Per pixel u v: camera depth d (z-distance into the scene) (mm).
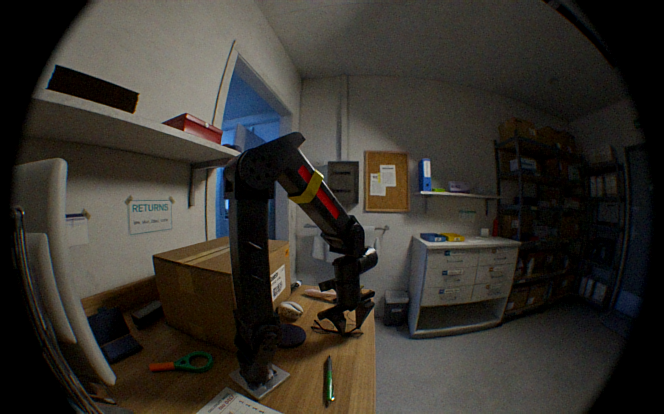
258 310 266
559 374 393
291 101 1778
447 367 1054
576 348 463
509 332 1204
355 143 1969
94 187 269
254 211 262
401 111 1873
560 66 603
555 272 1215
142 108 395
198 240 763
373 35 1245
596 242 857
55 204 56
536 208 1270
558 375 393
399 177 1902
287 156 277
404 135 1885
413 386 944
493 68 1229
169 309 357
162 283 354
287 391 258
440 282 1419
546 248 1598
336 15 1027
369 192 1956
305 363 344
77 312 67
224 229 3228
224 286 330
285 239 1887
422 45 1262
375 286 2003
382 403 835
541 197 1563
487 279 1343
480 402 609
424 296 1444
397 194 1913
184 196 675
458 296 1394
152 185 506
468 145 1770
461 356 1132
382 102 1899
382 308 2000
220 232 3118
